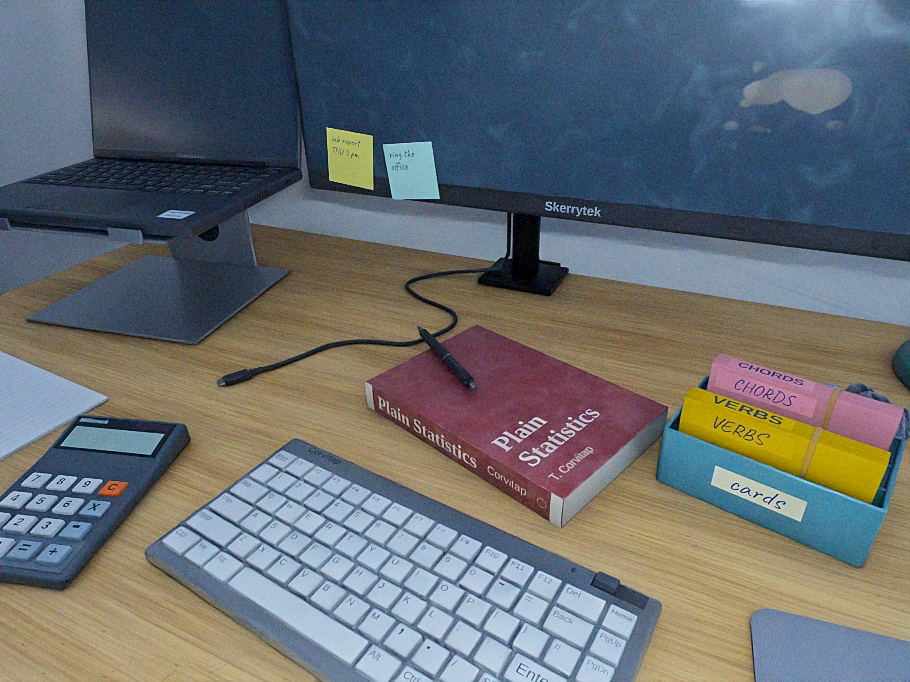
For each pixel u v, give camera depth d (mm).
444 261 880
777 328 688
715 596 391
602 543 430
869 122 397
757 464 421
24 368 647
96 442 511
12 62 1191
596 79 456
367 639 356
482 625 362
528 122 492
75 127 1198
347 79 544
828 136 410
